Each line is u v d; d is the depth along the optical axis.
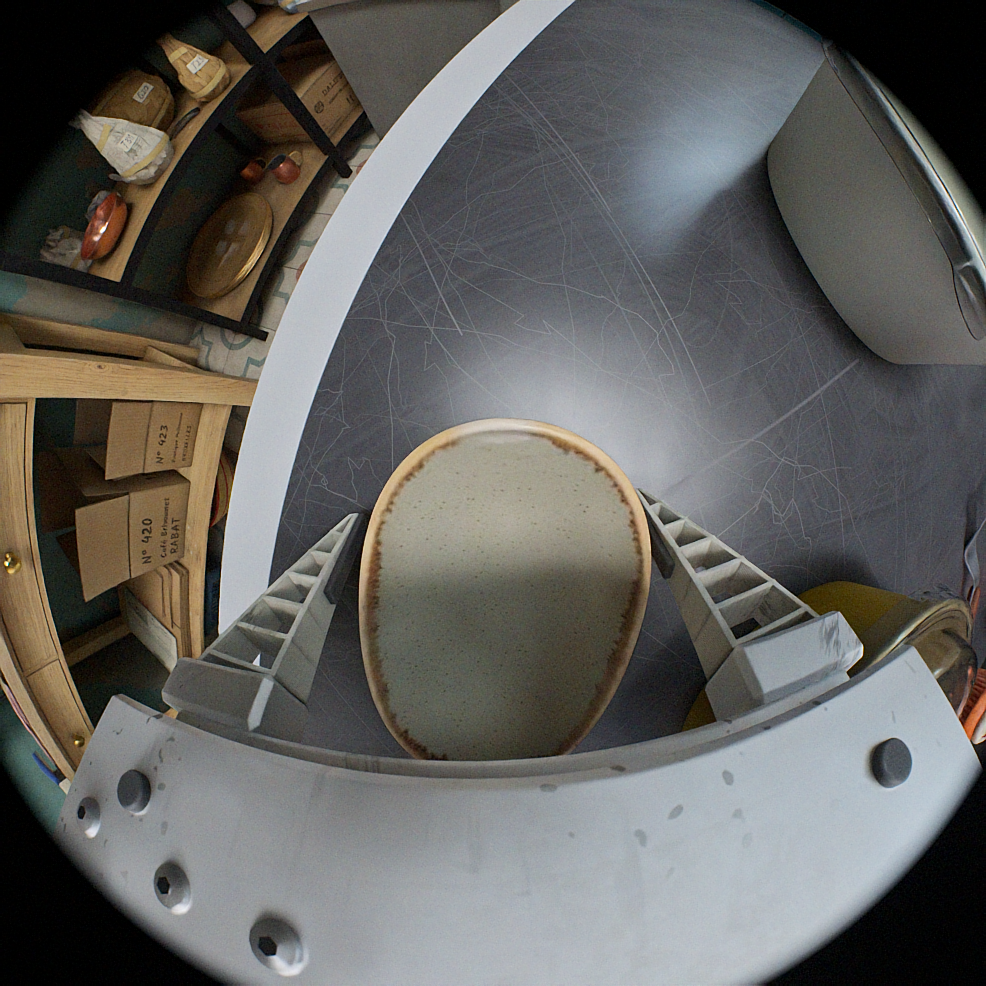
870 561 0.096
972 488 0.079
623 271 0.092
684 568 0.067
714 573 0.064
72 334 0.378
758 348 0.091
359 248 0.101
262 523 0.120
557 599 0.104
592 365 0.098
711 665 0.053
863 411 0.088
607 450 0.102
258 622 0.068
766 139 0.071
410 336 0.102
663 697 0.114
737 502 0.100
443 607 0.108
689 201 0.084
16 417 0.164
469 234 0.095
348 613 0.119
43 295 0.269
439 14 0.228
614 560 0.087
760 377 0.093
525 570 0.105
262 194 0.637
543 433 0.073
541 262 0.094
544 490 0.087
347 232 0.100
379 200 0.097
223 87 0.236
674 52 0.064
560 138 0.084
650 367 0.097
